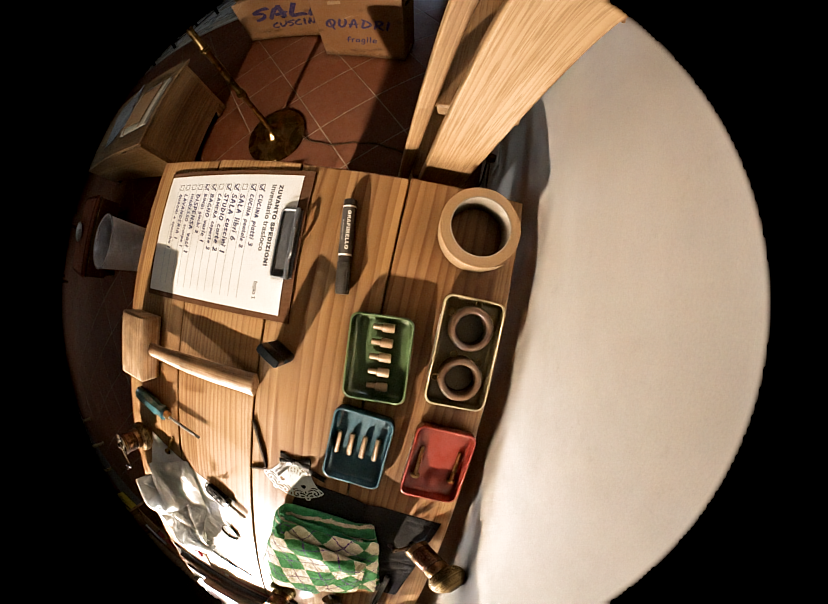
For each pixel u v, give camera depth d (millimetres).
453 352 421
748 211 69
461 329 421
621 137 220
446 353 421
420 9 1259
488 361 416
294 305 427
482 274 425
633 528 114
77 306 1252
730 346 89
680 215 144
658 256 169
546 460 268
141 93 740
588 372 240
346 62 1254
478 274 425
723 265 102
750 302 74
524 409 363
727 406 80
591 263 271
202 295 425
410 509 419
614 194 237
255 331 427
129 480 1221
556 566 168
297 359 426
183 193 429
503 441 404
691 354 123
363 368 421
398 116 1243
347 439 419
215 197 428
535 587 175
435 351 396
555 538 194
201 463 423
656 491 112
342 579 372
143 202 1252
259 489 422
